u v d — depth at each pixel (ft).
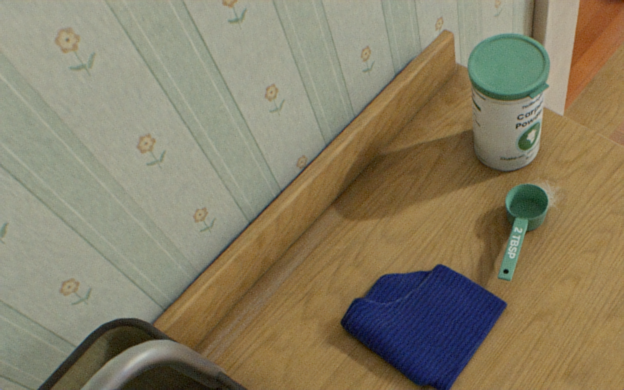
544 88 2.027
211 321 2.143
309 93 2.130
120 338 1.690
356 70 2.269
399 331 2.076
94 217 1.695
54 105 1.443
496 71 2.050
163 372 1.929
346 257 2.269
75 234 1.675
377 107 2.285
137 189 1.761
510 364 2.075
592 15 6.307
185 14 1.590
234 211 2.141
